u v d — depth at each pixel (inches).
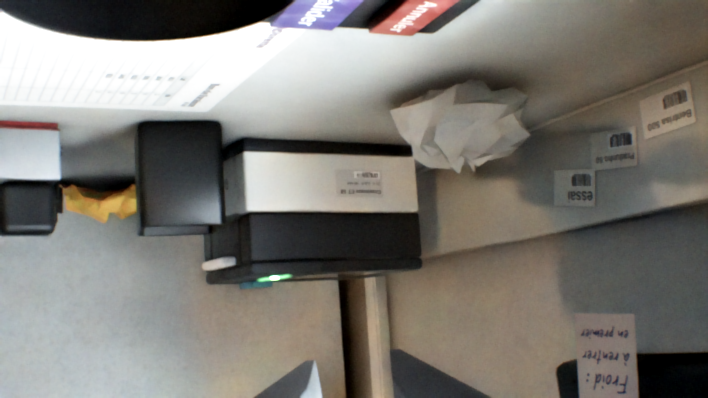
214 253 32.49
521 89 26.03
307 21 16.72
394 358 4.81
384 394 42.98
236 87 23.71
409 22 17.19
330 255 30.78
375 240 31.77
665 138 25.39
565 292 31.30
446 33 20.38
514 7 18.85
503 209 33.22
